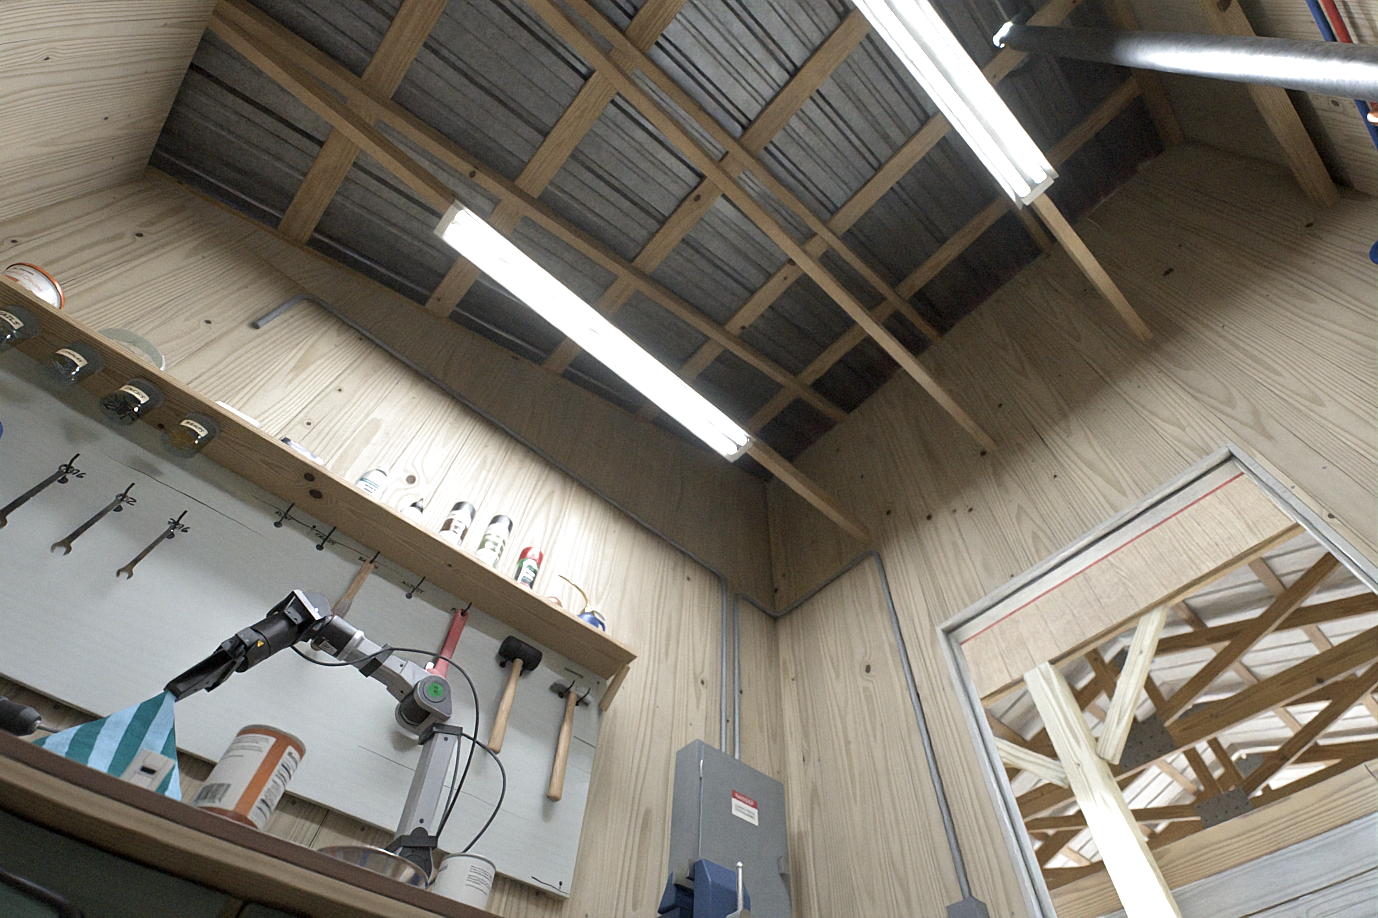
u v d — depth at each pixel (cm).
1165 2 205.1
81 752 79.3
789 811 216.0
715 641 245.8
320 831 122.9
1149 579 309.9
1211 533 300.5
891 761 198.8
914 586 235.3
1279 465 163.7
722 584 271.3
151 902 60.7
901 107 243.4
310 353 194.5
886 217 275.0
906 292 303.0
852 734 216.4
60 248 158.5
